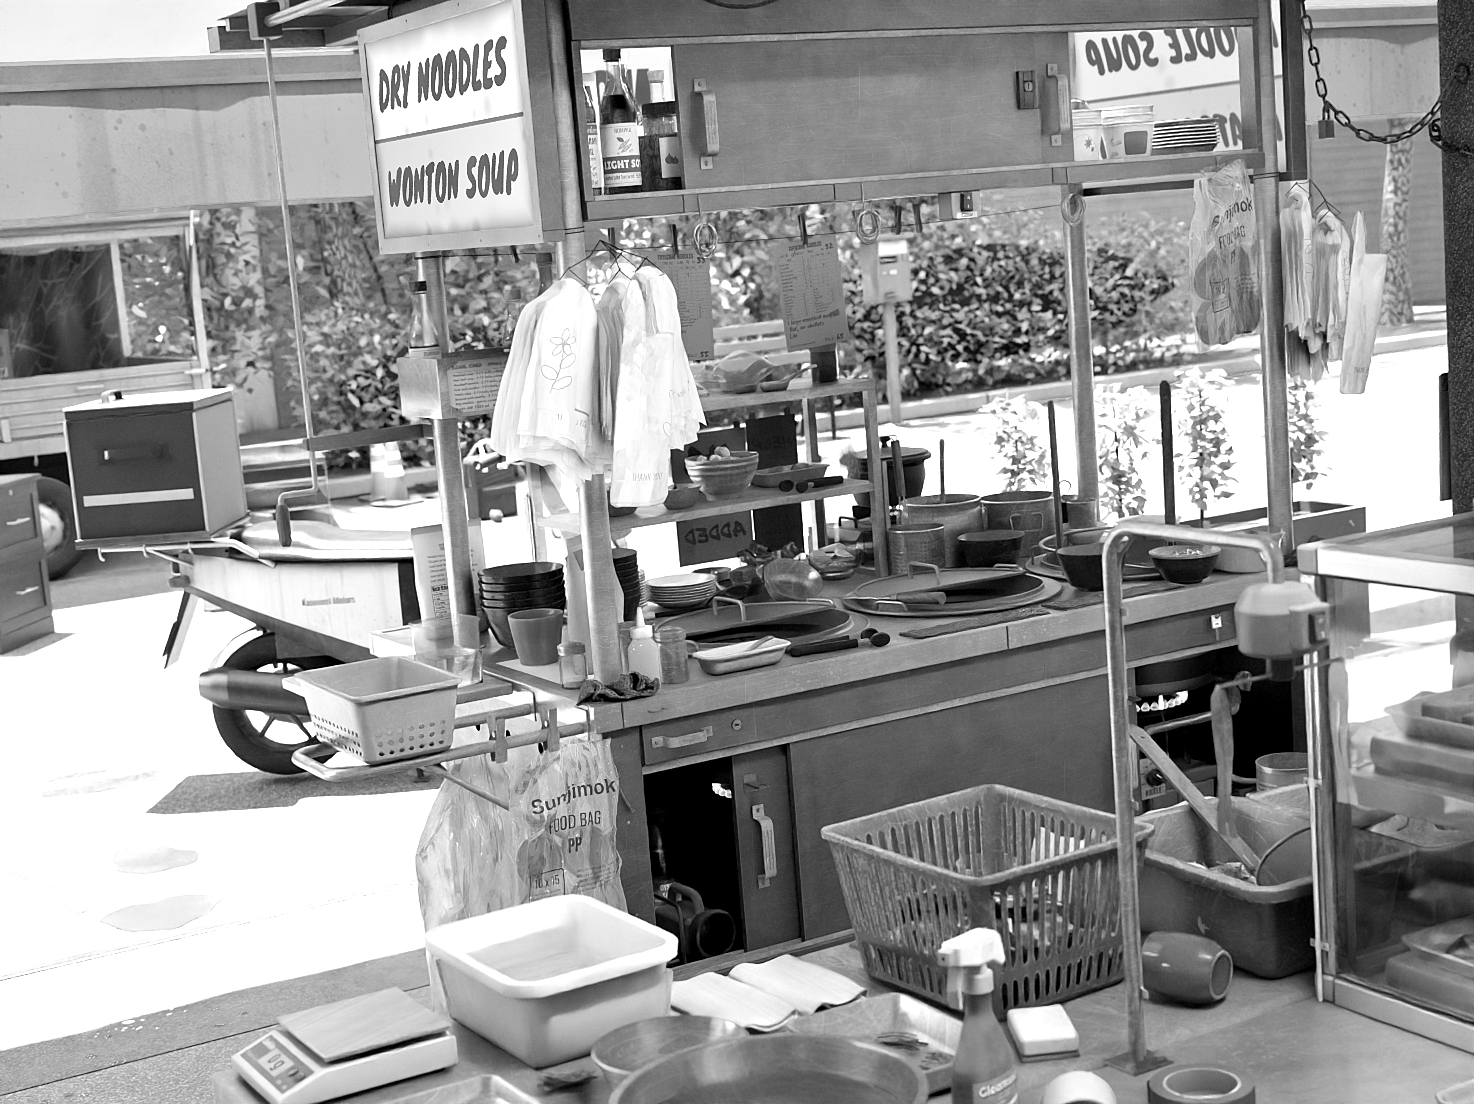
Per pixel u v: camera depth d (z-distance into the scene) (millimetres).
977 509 5020
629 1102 2101
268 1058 2487
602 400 3696
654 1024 2430
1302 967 2739
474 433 16194
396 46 4189
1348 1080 2411
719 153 3946
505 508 13248
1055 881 2648
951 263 18168
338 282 16299
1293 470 7824
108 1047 4774
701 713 3961
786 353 16409
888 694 4173
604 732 3850
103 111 5044
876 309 17697
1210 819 3008
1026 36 4264
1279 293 4650
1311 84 6817
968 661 4261
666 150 3989
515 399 3539
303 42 4645
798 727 4077
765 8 3957
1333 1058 2474
